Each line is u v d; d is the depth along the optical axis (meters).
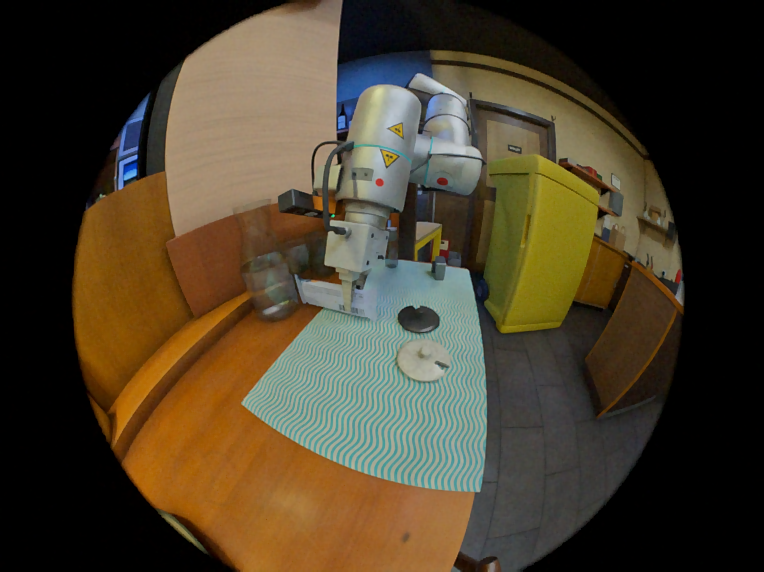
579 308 1.436
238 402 0.164
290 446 0.133
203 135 0.146
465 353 0.234
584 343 0.990
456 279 0.418
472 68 0.746
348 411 0.173
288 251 0.398
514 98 0.805
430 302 0.340
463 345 0.246
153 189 0.111
